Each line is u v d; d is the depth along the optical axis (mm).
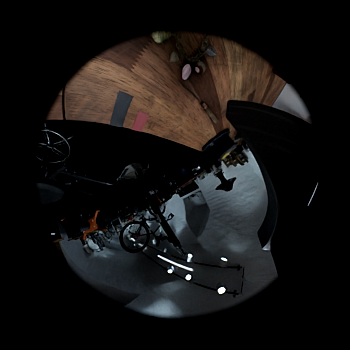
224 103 146
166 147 1550
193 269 1244
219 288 456
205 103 128
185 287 787
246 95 135
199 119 169
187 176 3612
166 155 1849
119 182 1659
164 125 137
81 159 607
